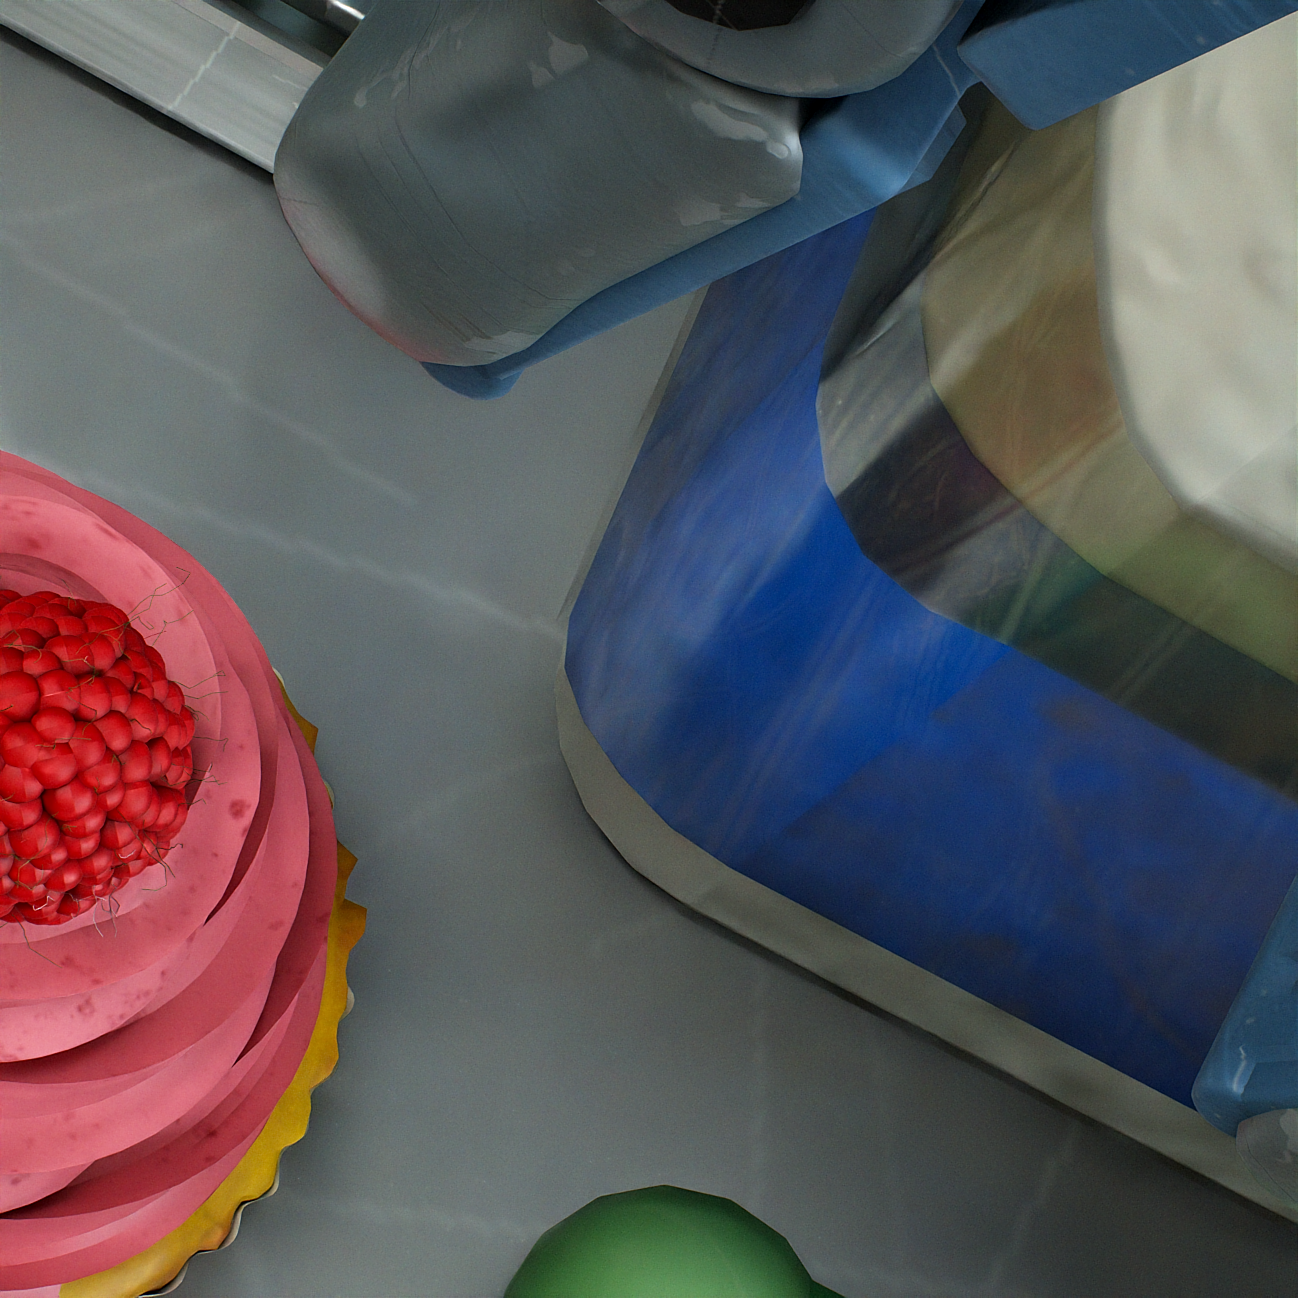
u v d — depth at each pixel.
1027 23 0.099
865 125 0.108
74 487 0.234
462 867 0.290
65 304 0.295
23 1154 0.219
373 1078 0.279
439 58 0.117
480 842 0.291
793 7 0.101
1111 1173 0.303
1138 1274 0.300
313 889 0.243
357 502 0.299
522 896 0.291
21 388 0.290
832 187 0.109
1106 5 0.097
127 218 0.300
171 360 0.297
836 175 0.109
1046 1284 0.296
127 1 0.288
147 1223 0.234
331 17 0.289
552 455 0.308
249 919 0.229
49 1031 0.215
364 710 0.291
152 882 0.214
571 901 0.292
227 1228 0.242
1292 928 0.148
